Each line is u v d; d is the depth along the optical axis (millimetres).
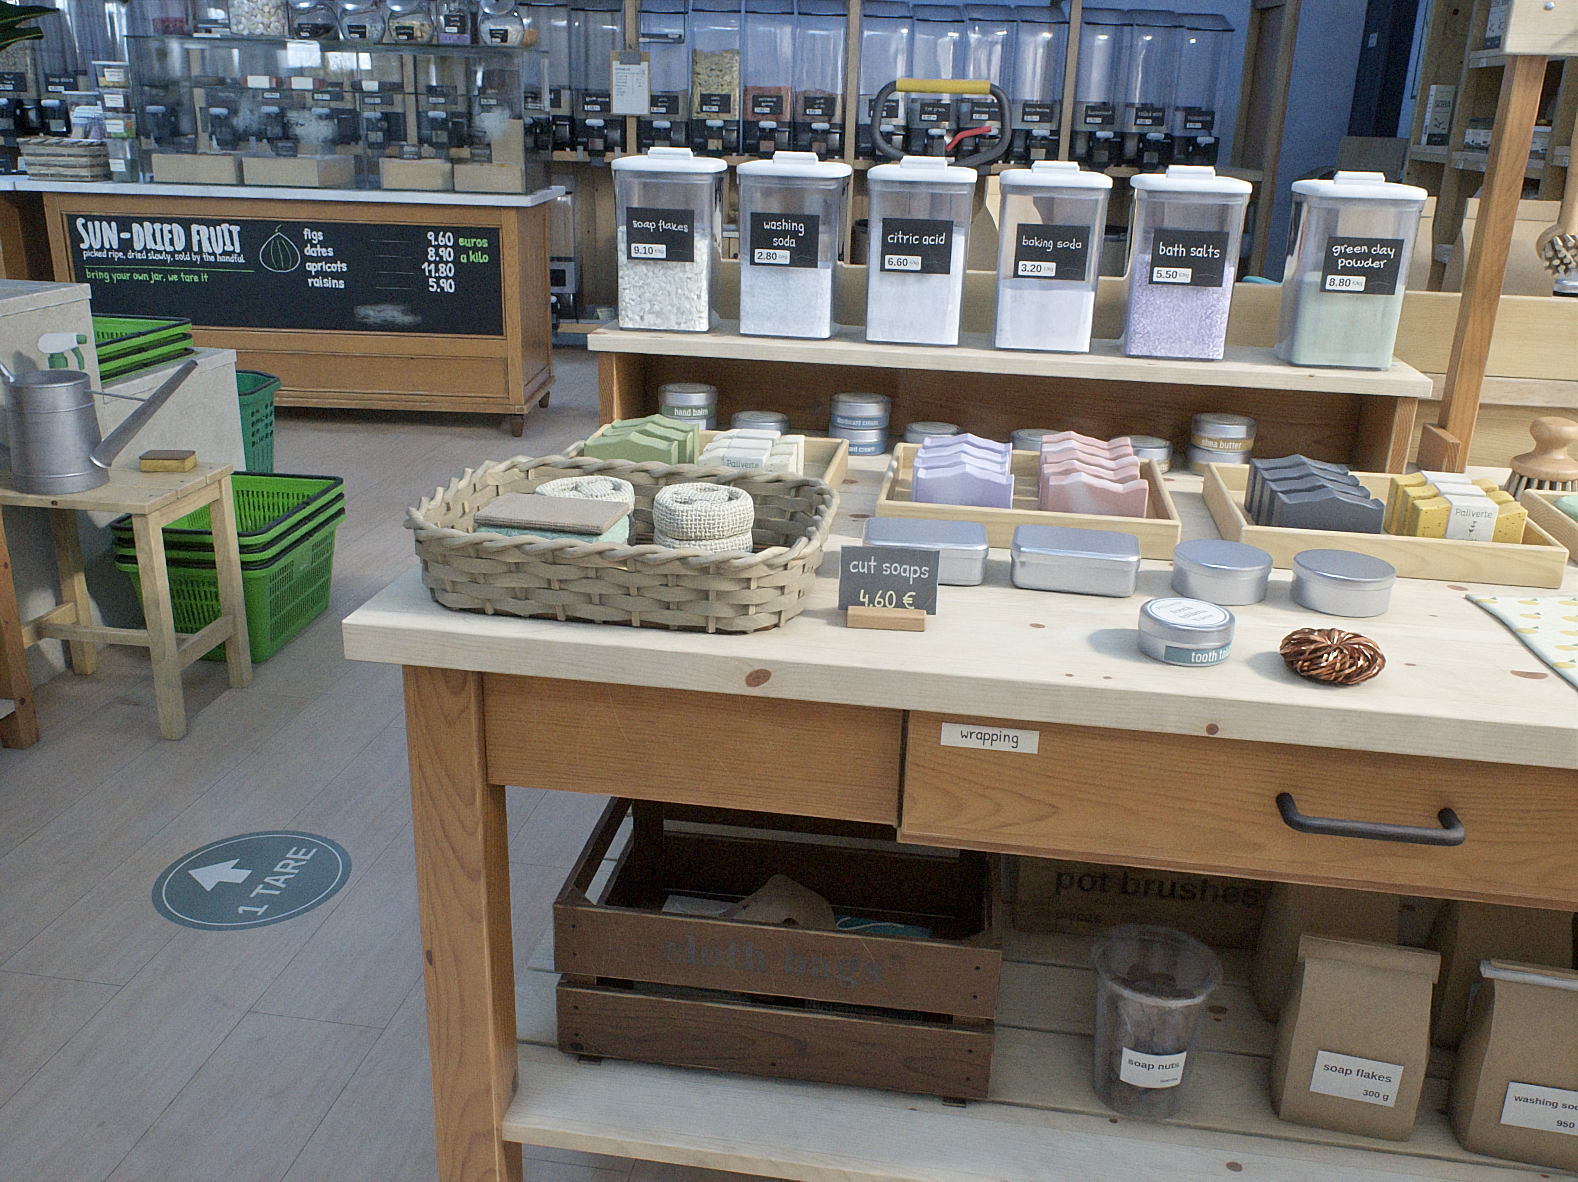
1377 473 1387
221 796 2353
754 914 1343
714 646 993
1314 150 7160
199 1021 1787
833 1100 1244
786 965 1213
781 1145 1188
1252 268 6262
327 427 4927
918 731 1005
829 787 1054
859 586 1041
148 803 2323
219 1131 1601
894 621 1030
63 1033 1757
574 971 1246
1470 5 4862
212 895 2065
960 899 1494
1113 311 1608
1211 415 1513
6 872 2109
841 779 1050
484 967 1141
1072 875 1478
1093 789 999
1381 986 1187
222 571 2696
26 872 2111
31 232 4842
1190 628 971
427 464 4480
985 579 1151
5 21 2511
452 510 1126
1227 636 981
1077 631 1042
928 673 962
